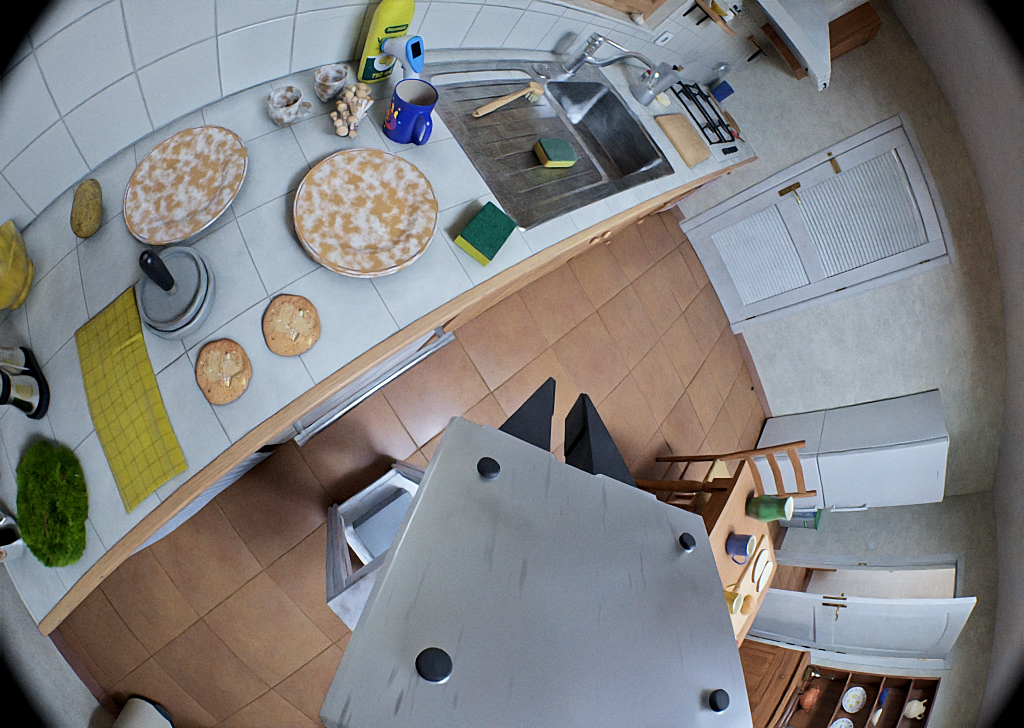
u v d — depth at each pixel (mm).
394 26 435
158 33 169
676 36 1025
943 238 1054
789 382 2585
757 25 1032
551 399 169
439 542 66
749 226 2245
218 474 351
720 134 1482
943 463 1155
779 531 2904
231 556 913
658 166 1039
